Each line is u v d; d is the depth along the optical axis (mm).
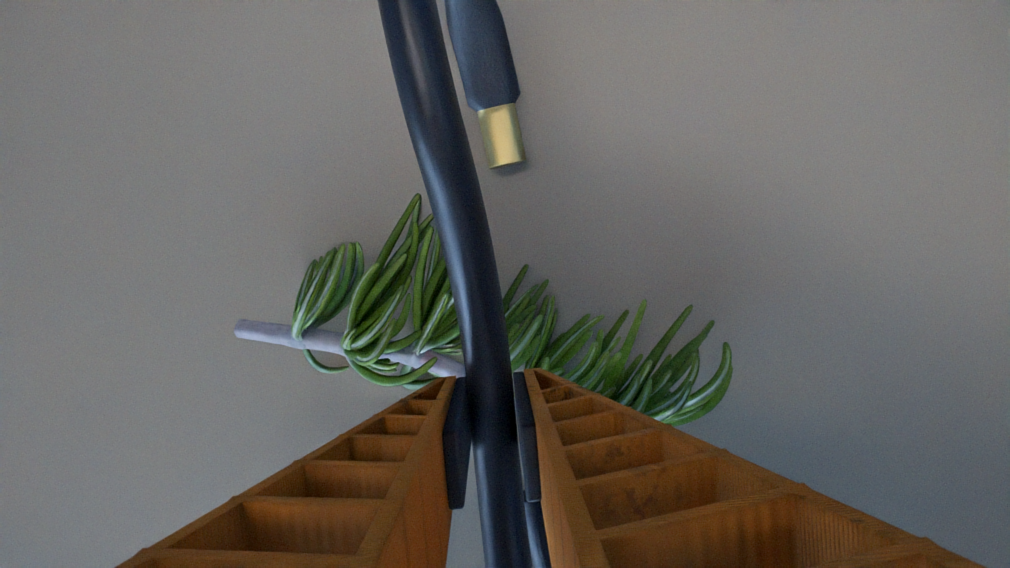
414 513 53
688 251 159
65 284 173
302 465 61
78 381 176
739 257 158
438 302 150
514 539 100
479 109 150
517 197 161
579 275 162
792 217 156
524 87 158
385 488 59
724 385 150
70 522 180
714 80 154
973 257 154
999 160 151
